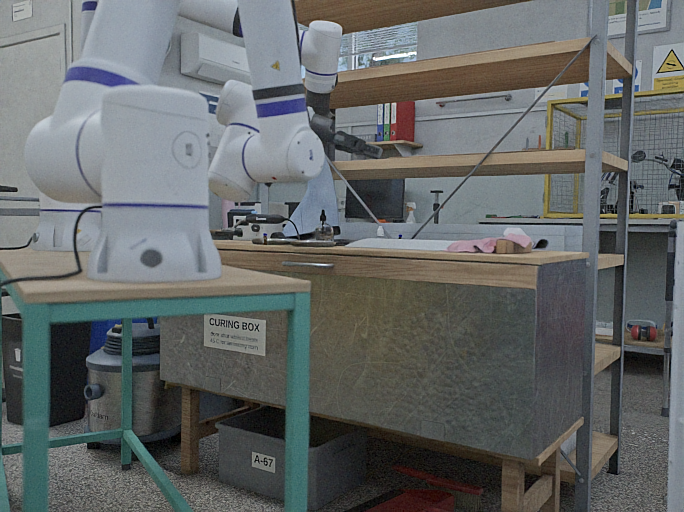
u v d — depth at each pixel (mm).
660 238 4019
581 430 1829
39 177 1109
